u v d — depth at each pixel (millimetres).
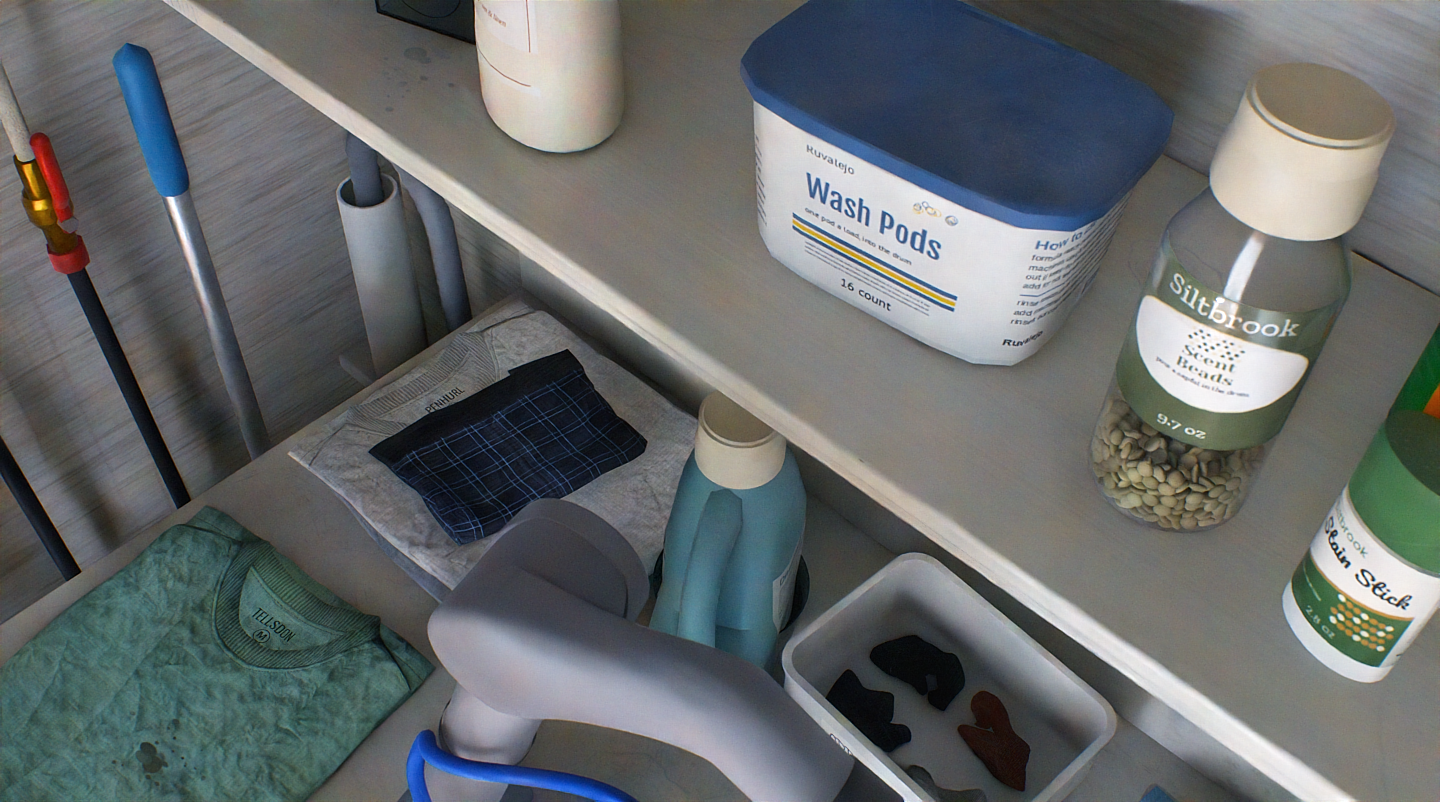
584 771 1010
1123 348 557
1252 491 601
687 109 779
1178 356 516
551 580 542
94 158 1168
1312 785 512
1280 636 550
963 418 626
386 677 1040
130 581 1083
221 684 1035
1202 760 1010
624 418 1193
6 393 1228
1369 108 455
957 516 587
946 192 577
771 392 633
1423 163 664
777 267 691
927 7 668
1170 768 1025
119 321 1282
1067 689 997
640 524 1119
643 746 1025
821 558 1147
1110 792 1010
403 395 1213
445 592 1087
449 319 1385
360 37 819
